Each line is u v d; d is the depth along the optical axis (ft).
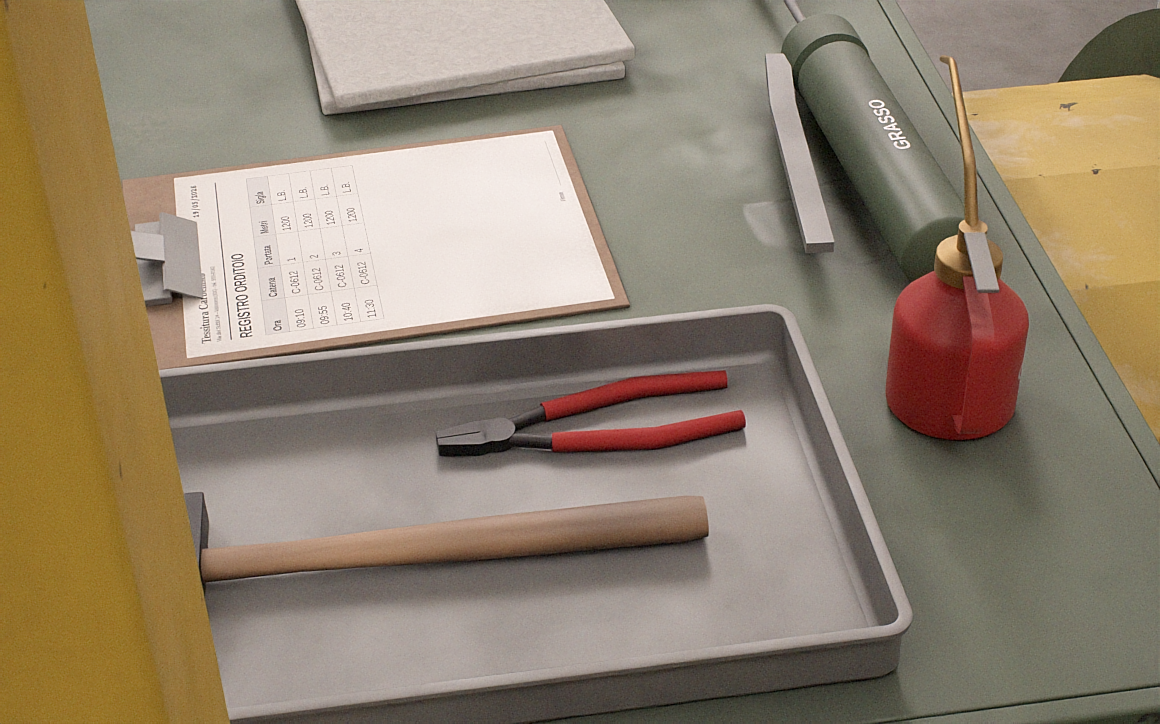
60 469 1.115
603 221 4.285
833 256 4.162
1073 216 4.597
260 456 3.665
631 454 3.648
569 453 3.654
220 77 4.820
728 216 4.291
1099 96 5.155
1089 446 3.659
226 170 4.464
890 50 4.857
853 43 4.535
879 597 3.271
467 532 3.387
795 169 4.245
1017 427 3.706
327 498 3.569
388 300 4.052
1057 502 3.539
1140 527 3.482
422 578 3.400
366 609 3.343
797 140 4.337
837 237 4.218
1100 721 3.147
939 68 13.135
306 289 4.088
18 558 1.153
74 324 1.060
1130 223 4.579
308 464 3.645
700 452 3.648
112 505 1.142
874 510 3.532
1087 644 3.262
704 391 3.791
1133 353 4.348
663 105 4.670
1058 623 3.301
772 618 3.306
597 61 4.736
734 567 3.405
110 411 1.157
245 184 4.413
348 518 3.525
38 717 1.240
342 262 4.163
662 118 4.623
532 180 4.402
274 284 4.105
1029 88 5.389
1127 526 3.485
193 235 4.242
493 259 4.160
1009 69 13.105
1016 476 3.597
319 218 4.298
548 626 3.302
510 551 3.388
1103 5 13.785
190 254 4.176
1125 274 4.457
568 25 4.832
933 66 4.790
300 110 4.687
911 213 4.001
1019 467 3.616
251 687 3.207
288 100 4.725
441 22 4.858
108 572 1.171
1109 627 3.291
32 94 0.997
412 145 4.532
